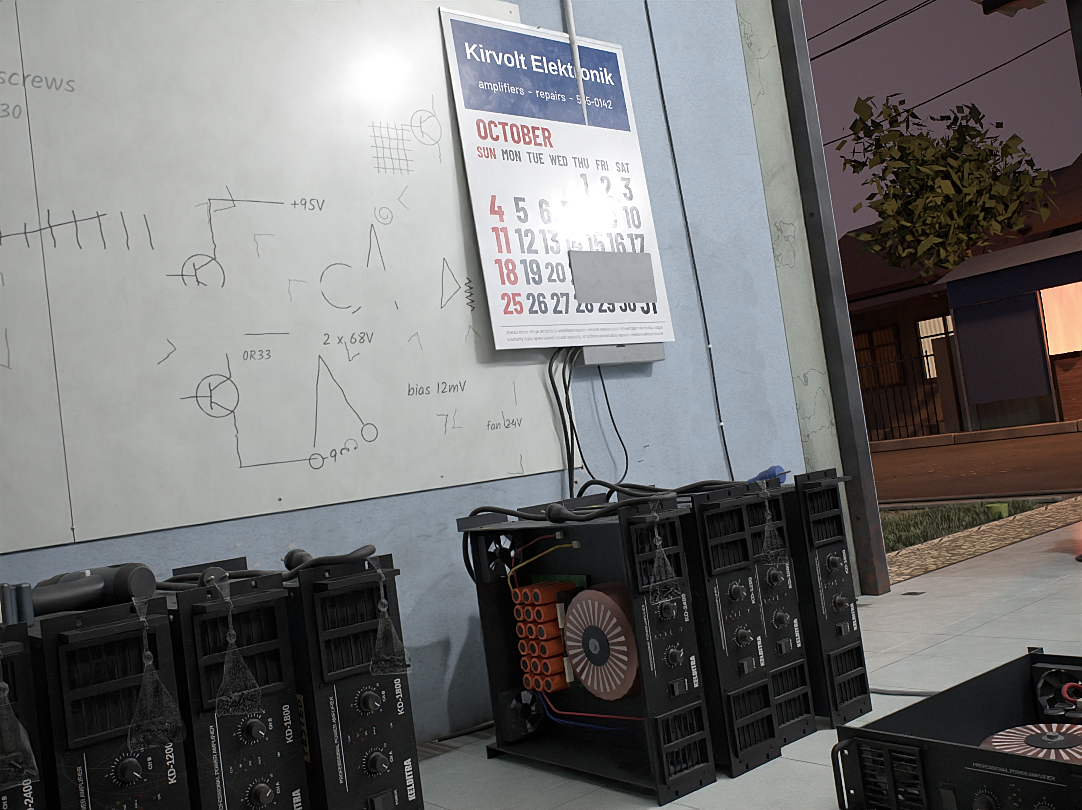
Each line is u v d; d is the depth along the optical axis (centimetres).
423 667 234.1
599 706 202.6
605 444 278.9
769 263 335.7
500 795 188.1
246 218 220.0
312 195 230.9
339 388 228.9
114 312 199.9
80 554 190.9
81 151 199.9
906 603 319.1
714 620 182.0
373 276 238.3
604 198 285.7
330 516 224.2
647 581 177.1
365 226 238.7
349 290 233.8
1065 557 364.3
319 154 233.4
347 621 136.6
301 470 220.5
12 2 195.3
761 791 171.8
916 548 436.8
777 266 337.7
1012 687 179.9
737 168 331.5
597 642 186.0
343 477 226.6
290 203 227.1
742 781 178.0
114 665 118.5
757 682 186.9
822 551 205.5
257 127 224.4
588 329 272.8
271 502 215.3
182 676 126.8
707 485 226.3
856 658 209.3
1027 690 182.6
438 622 238.1
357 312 234.3
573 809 175.5
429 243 249.6
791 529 205.2
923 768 143.4
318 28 237.6
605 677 185.6
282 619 133.7
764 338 328.9
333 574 135.9
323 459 224.1
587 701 205.5
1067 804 127.4
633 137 298.0
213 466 208.4
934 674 231.0
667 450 293.9
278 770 130.7
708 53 329.7
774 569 198.9
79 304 195.9
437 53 258.8
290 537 217.7
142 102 208.9
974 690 173.0
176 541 202.4
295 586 135.5
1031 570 347.3
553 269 268.8
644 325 286.6
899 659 249.2
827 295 345.8
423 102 254.0
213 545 207.0
